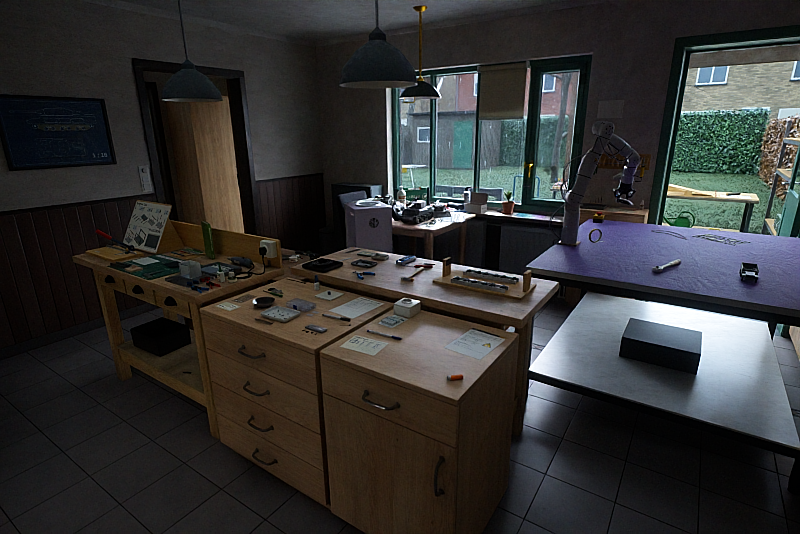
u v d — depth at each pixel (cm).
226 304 203.4
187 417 252.8
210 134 552.9
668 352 250.7
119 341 284.4
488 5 371.0
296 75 504.6
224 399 207.5
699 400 222.8
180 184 578.5
